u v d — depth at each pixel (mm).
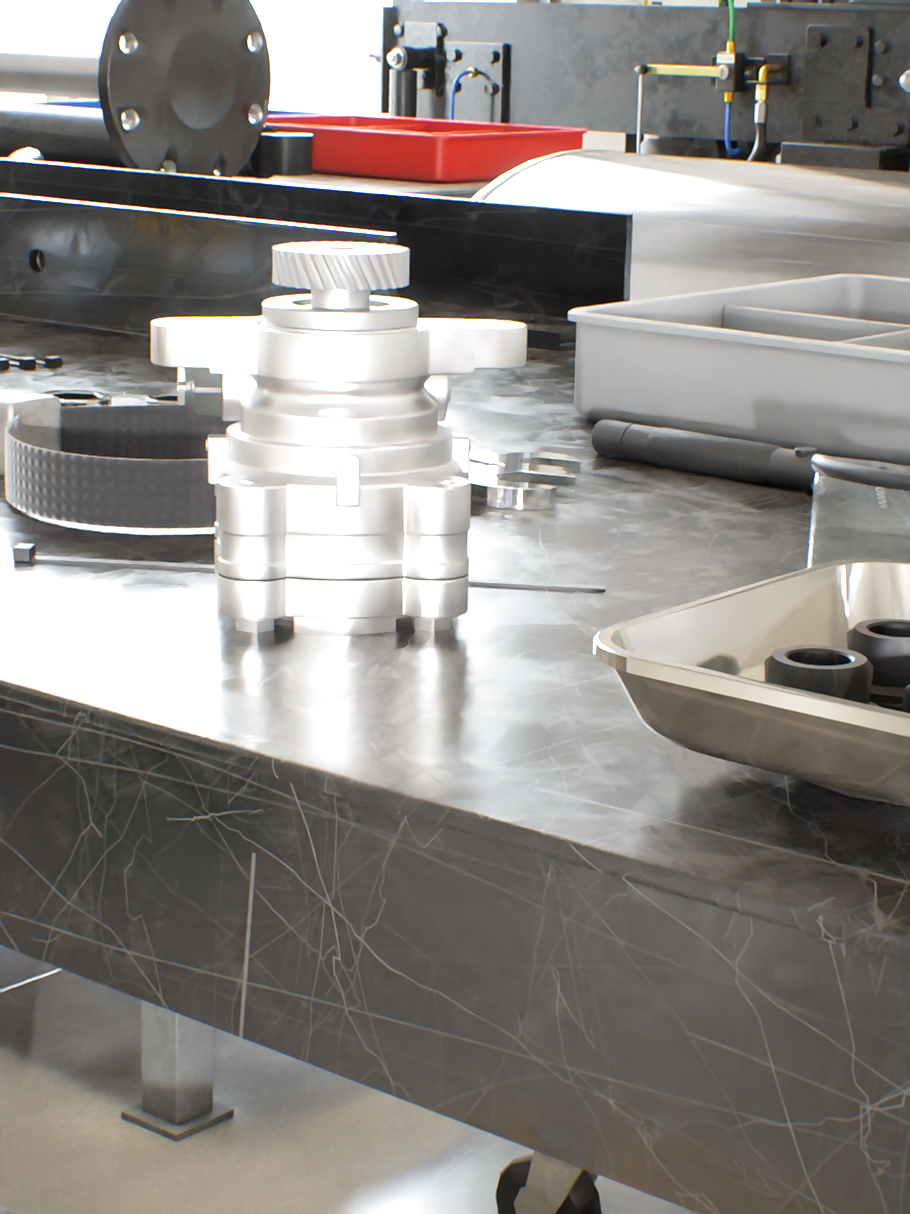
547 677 717
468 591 819
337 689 700
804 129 5115
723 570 857
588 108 5470
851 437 1062
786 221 2072
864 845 580
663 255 2095
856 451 1062
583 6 5433
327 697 691
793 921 541
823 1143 550
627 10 5361
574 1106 596
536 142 2694
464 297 1493
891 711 562
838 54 5036
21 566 839
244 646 743
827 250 2017
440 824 603
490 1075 611
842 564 710
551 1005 595
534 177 2279
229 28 2369
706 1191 574
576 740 657
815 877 558
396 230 1518
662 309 1201
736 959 557
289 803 640
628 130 5412
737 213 2107
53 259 1420
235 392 793
